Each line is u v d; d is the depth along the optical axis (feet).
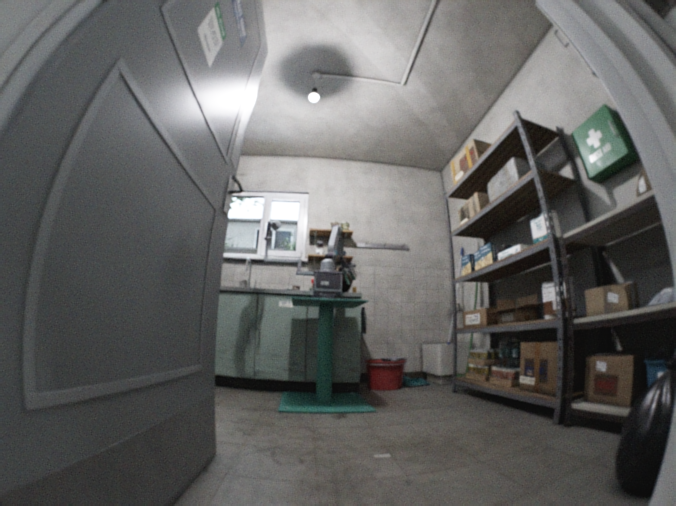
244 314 7.501
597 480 1.391
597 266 3.956
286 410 5.236
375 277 10.190
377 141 10.011
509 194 5.182
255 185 10.646
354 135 9.733
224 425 4.005
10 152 0.529
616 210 2.583
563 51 3.962
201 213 2.654
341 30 5.471
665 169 0.682
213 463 2.590
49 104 0.663
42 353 0.754
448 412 5.055
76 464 0.769
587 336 4.120
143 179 1.582
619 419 2.072
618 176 3.373
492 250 6.322
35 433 0.588
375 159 11.182
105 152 1.150
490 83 6.538
